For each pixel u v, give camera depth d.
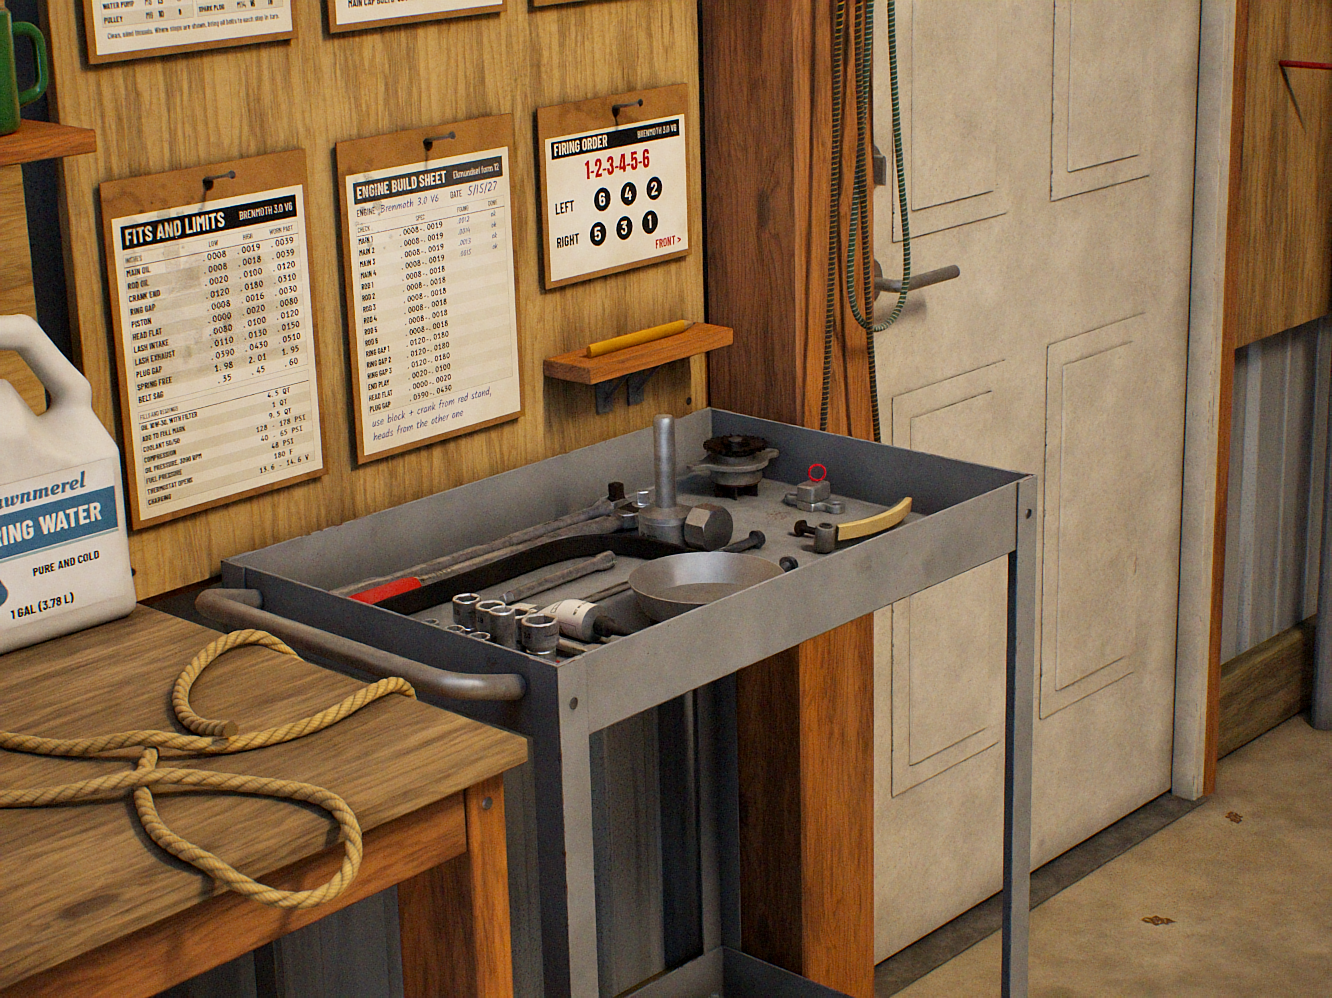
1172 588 3.725
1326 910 3.456
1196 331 3.607
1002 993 2.707
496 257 2.516
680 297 2.754
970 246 3.169
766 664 2.882
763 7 2.652
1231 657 4.007
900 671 3.219
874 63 2.951
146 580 2.271
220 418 2.288
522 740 1.799
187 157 2.219
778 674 2.872
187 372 2.250
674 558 2.382
